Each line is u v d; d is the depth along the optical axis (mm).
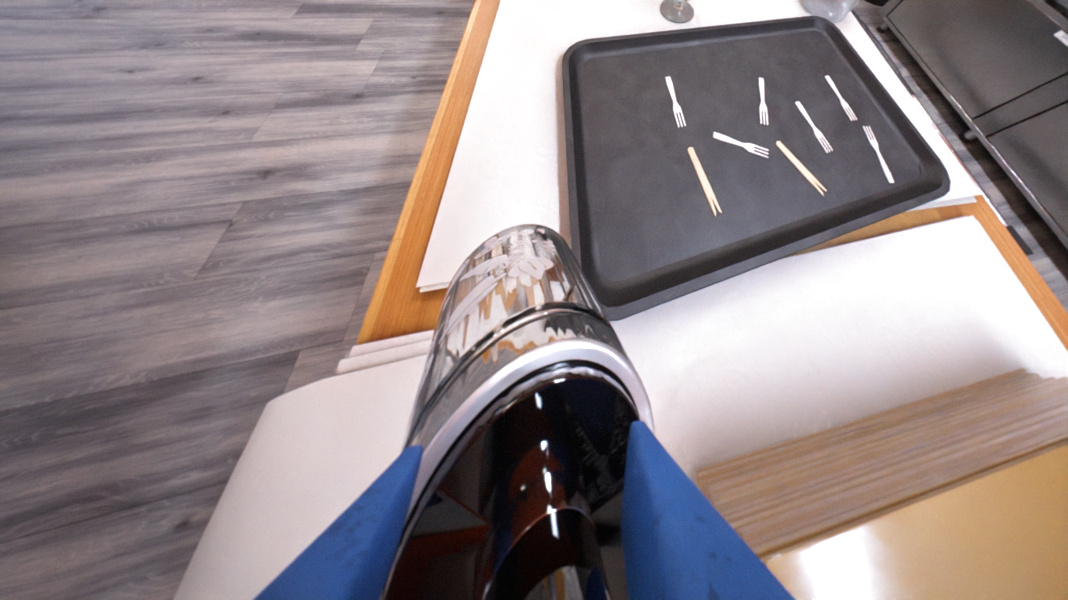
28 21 1240
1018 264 447
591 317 105
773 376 320
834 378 327
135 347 783
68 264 852
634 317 331
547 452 77
